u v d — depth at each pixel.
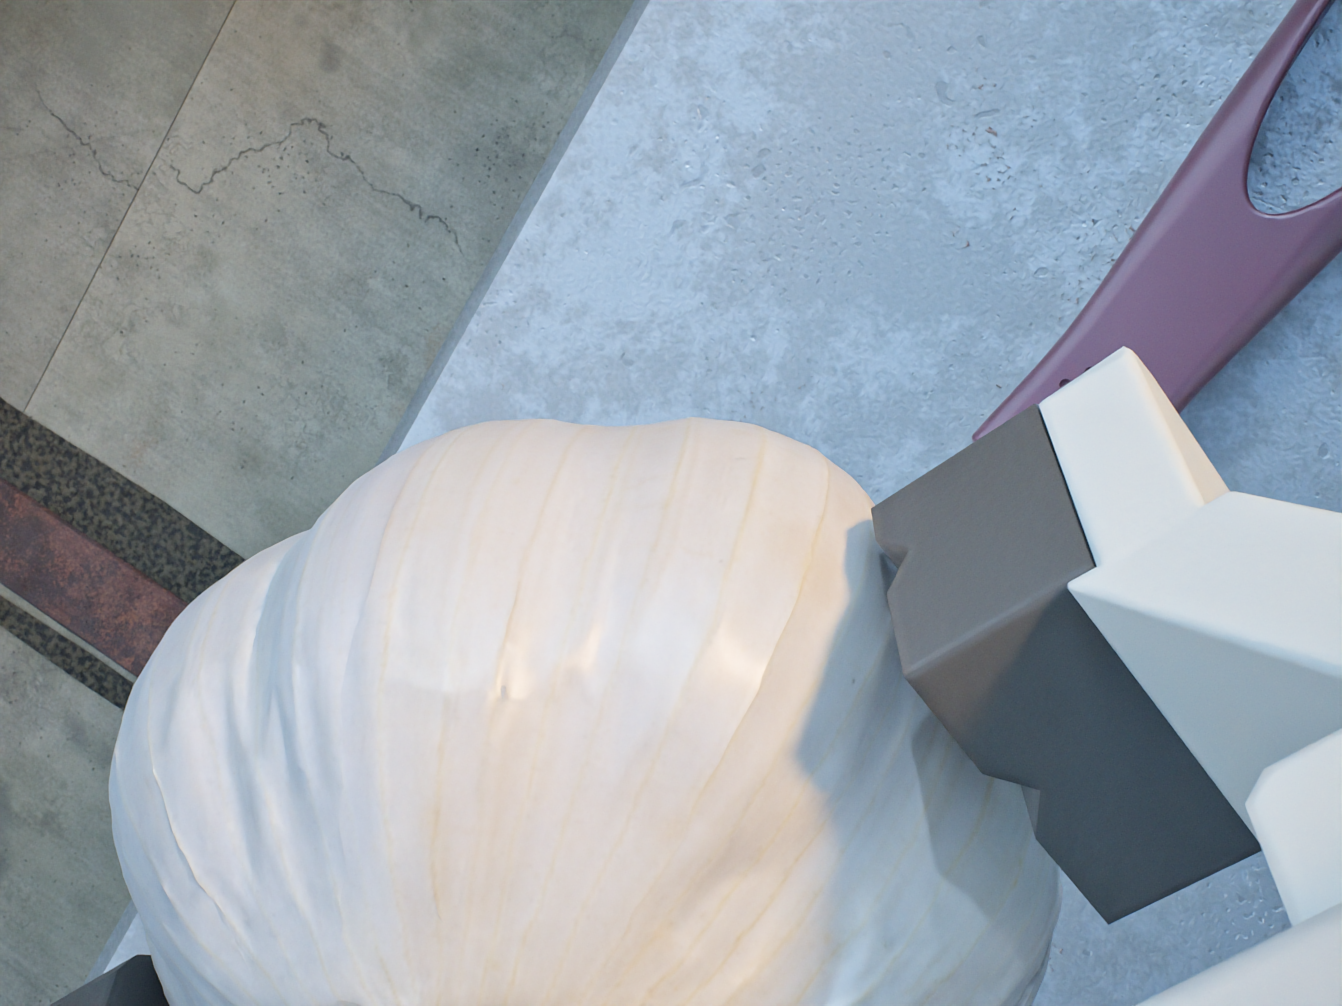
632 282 0.288
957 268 0.277
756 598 0.093
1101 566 0.082
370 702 0.091
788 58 0.280
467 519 0.095
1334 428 0.267
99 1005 0.109
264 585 0.103
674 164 0.285
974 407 0.278
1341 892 0.060
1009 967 0.101
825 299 0.282
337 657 0.093
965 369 0.278
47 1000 1.311
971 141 0.275
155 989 0.112
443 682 0.091
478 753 0.090
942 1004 0.097
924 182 0.277
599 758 0.091
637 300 0.288
